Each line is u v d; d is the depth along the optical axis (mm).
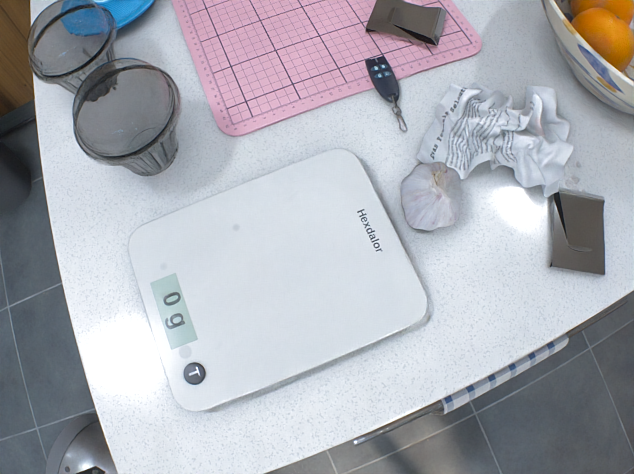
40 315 1337
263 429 371
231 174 446
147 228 413
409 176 399
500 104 459
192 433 371
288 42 492
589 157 439
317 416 373
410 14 487
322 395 378
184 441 369
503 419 1191
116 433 372
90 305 410
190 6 520
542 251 409
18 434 1214
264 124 459
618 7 418
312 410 375
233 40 497
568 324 386
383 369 383
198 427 373
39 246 1413
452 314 395
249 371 369
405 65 476
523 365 658
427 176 389
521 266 406
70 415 1235
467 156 442
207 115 470
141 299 410
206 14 513
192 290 393
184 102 477
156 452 366
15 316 1338
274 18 505
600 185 428
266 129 461
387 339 391
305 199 415
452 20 497
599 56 360
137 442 369
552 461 1140
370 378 381
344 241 401
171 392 383
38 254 1404
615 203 421
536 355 659
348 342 374
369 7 506
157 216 436
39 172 1504
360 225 406
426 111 461
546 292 397
